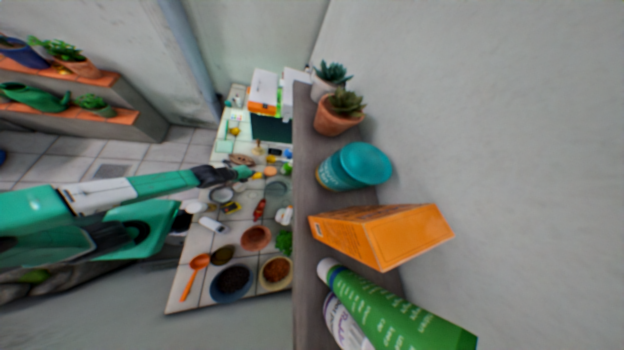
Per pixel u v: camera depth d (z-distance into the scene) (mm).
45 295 628
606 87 95
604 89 96
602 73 97
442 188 176
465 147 160
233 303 537
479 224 144
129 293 624
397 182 235
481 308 137
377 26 320
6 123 1003
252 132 757
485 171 144
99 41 763
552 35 116
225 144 776
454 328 81
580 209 99
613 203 90
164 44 786
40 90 847
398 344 83
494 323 129
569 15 110
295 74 669
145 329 430
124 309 522
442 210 174
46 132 1126
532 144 120
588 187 98
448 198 170
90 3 625
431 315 90
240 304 531
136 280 742
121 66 897
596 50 100
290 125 703
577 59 105
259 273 557
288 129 738
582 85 103
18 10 640
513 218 125
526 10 129
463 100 165
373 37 329
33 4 623
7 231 173
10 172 998
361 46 372
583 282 96
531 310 113
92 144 1212
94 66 830
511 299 122
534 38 124
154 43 780
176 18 624
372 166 182
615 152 91
